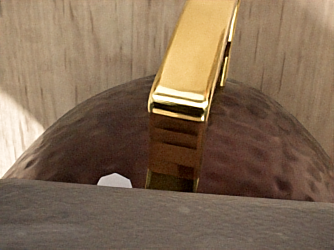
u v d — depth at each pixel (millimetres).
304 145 137
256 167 118
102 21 179
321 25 168
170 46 90
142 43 180
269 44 174
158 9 174
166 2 173
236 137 124
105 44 183
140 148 117
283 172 121
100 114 133
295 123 146
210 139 121
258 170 117
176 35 92
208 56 89
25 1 180
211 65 87
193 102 82
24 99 198
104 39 182
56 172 116
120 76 187
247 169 116
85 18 180
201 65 87
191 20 96
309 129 185
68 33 183
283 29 171
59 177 114
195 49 90
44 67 190
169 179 95
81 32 182
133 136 120
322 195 124
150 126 87
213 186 109
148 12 175
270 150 125
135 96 138
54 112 198
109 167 113
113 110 133
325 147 187
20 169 127
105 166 113
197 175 94
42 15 181
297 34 171
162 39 179
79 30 182
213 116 129
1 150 210
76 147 122
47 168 119
